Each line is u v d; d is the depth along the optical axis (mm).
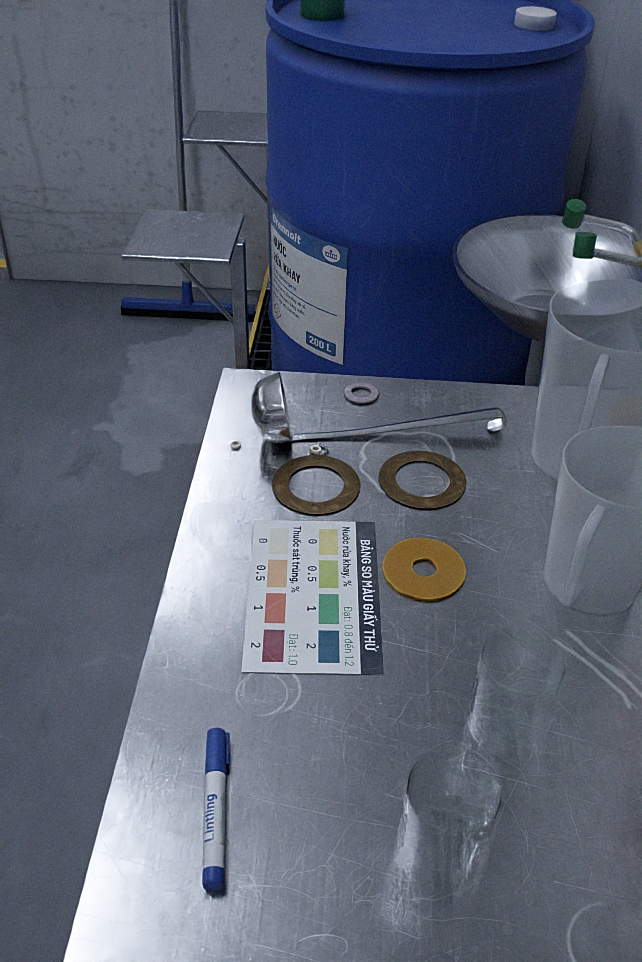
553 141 1536
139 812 718
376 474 1037
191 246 1853
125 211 2972
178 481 2374
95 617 2021
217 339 2895
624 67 1784
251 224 2972
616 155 1815
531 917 660
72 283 3151
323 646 847
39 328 2926
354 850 698
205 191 2907
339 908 663
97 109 2754
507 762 759
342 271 1641
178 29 2506
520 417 1125
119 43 2620
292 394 1151
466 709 799
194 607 882
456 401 1147
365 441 1082
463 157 1466
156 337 2897
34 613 2026
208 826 694
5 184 2936
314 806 726
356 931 651
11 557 2154
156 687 810
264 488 1015
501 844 704
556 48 1411
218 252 1835
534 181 1558
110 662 1929
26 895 1545
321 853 696
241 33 2580
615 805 730
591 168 2026
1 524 2238
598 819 721
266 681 817
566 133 1566
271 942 644
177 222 1936
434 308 1649
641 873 687
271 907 663
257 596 892
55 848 1612
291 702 801
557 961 636
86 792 1698
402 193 1509
